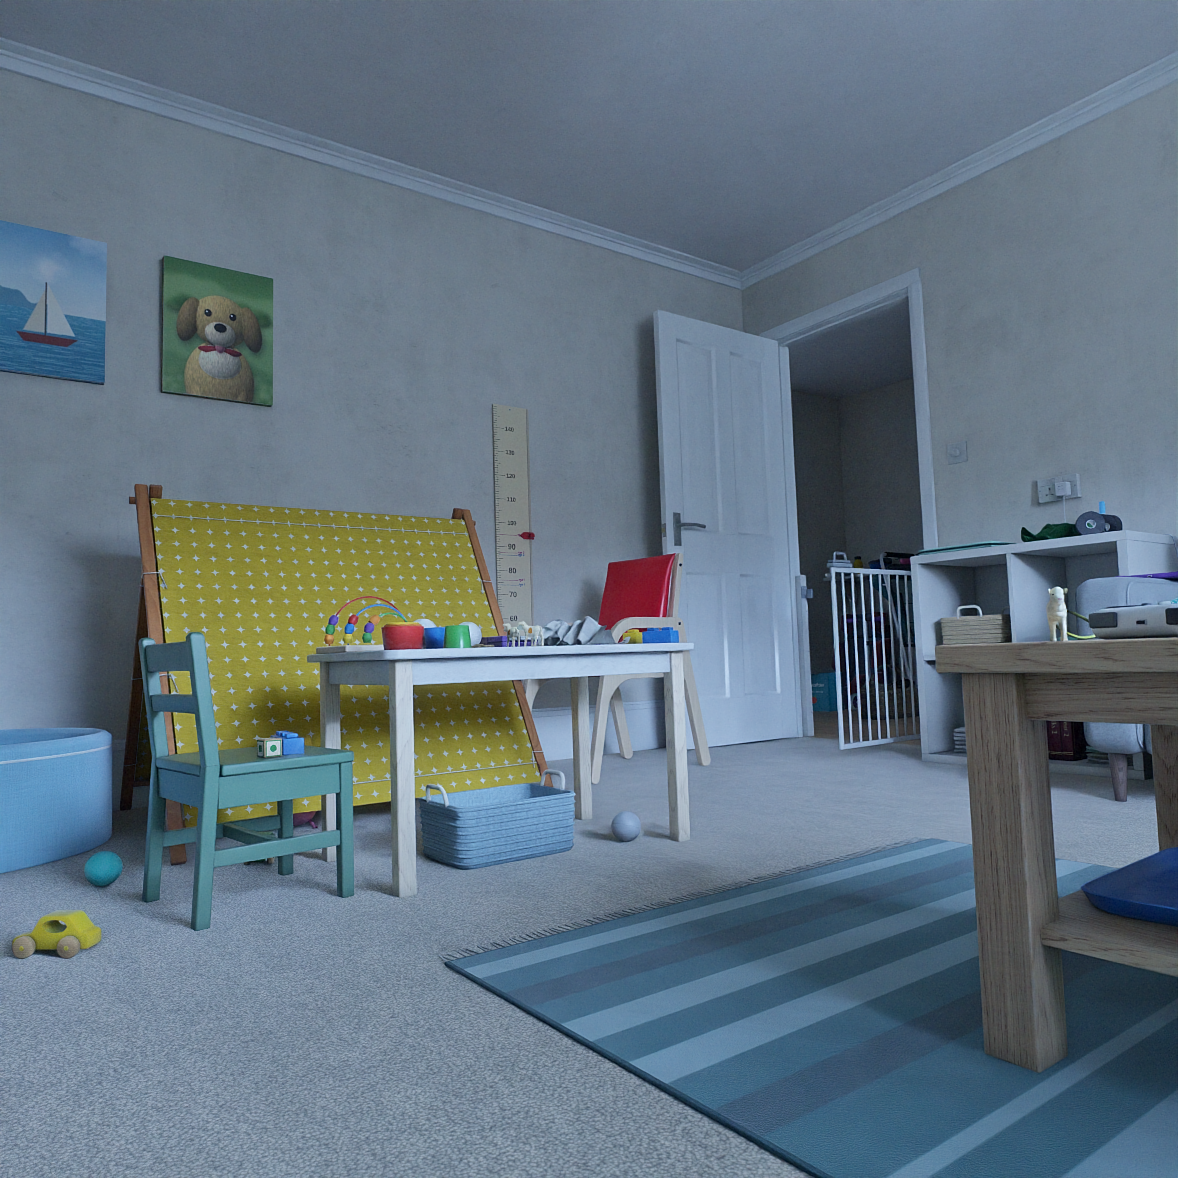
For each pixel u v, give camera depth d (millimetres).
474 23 2730
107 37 2731
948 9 2734
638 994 1128
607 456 4074
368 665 1811
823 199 3880
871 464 6780
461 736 2528
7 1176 770
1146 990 1081
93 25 2677
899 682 5530
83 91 2891
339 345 3356
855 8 2718
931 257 3782
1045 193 3388
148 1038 1053
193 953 1364
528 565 3759
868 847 1934
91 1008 1153
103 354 2846
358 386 3388
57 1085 939
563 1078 922
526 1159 774
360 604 2607
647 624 3249
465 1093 896
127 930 1495
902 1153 753
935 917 1403
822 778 2978
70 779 2110
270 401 3153
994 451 3540
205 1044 1032
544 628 2041
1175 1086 847
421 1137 816
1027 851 899
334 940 1407
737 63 2958
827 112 3247
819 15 2744
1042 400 3387
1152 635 856
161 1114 872
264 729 2244
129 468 2898
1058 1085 858
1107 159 3206
